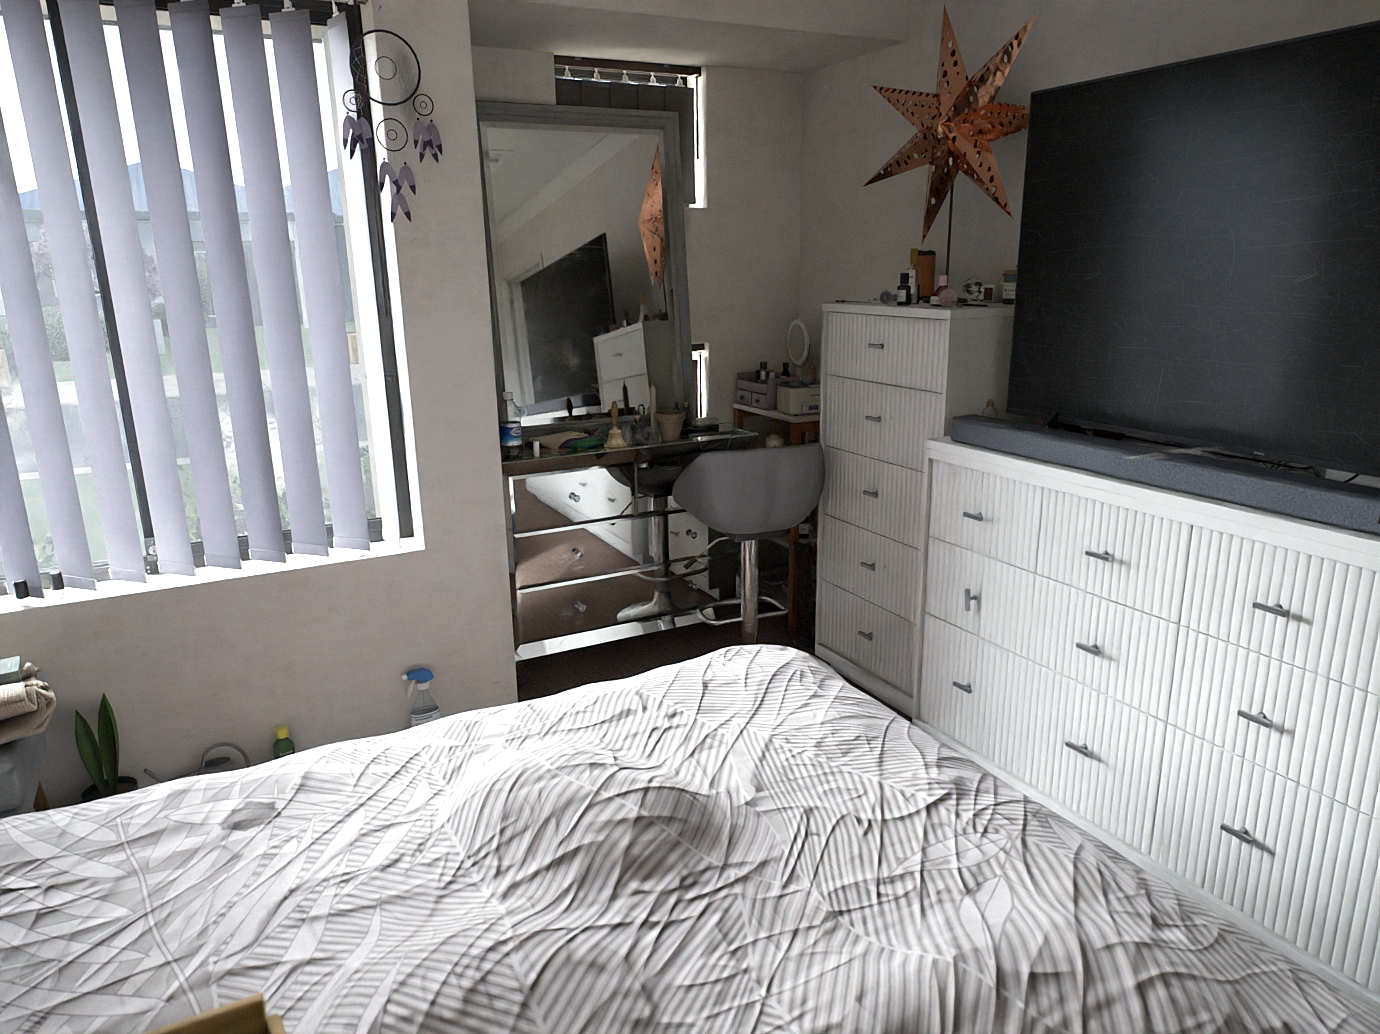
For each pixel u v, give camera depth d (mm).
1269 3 2210
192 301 2475
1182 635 2050
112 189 2363
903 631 3018
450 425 2828
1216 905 2057
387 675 2916
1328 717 1804
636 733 1780
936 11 3111
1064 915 1236
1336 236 1877
